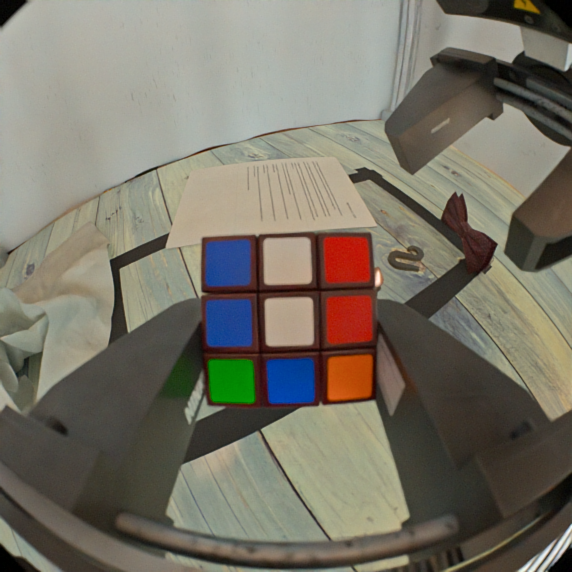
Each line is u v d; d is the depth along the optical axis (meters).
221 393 0.075
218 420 0.181
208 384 0.075
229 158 0.451
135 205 0.372
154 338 0.068
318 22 0.345
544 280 0.255
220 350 0.076
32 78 0.163
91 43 0.194
